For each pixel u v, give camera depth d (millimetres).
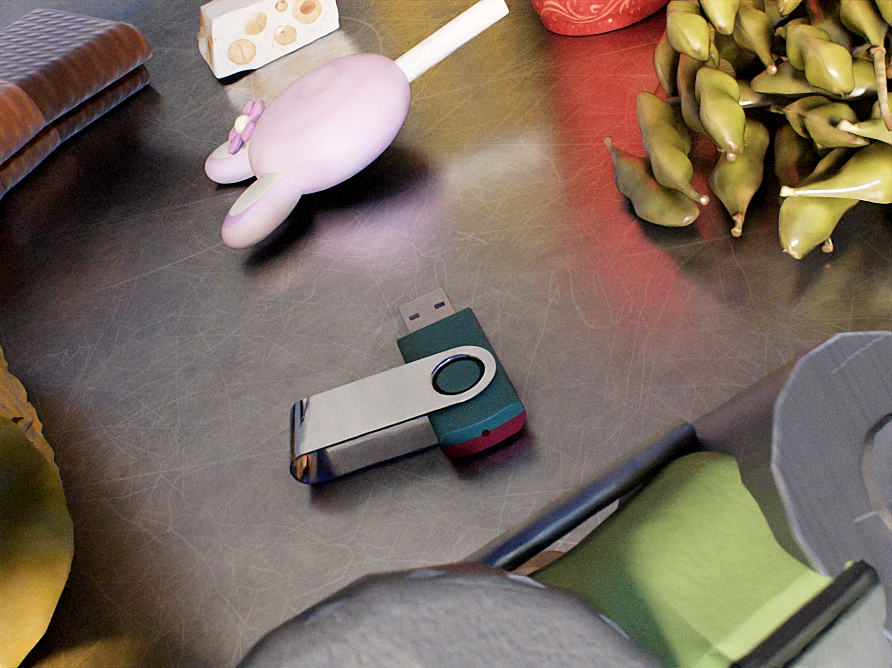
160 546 202
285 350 240
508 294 229
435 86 325
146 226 313
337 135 271
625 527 50
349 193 289
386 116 276
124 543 206
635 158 243
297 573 186
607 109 279
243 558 193
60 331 280
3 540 176
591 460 184
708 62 219
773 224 219
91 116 391
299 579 184
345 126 271
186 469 218
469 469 192
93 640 189
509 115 294
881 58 185
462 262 245
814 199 198
